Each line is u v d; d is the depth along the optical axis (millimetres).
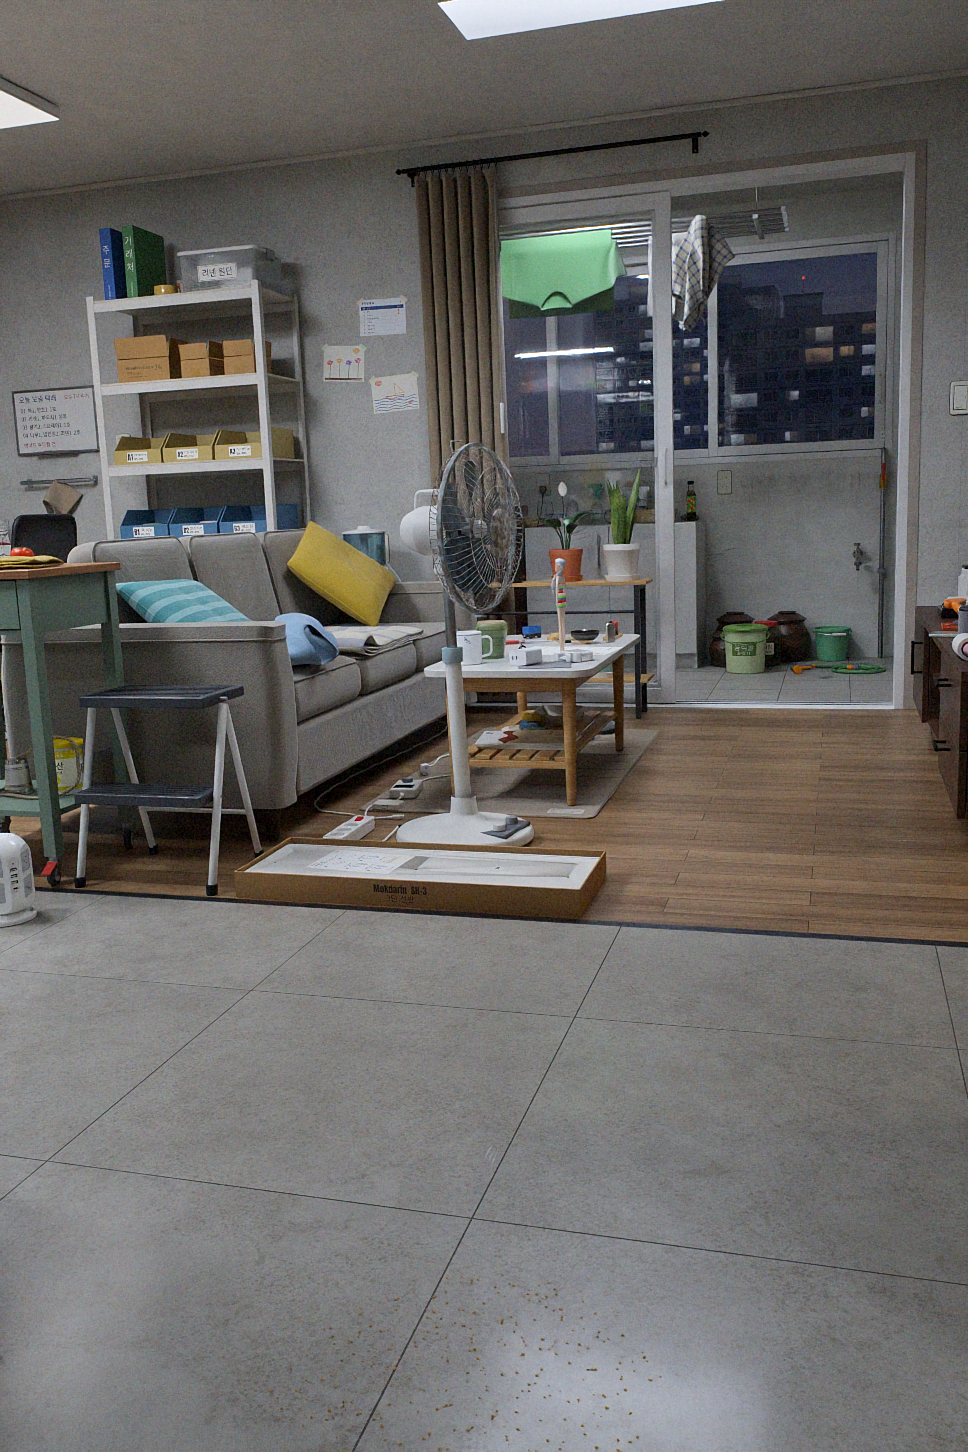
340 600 4373
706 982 2152
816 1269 1338
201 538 3886
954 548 4687
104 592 3071
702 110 4667
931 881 2666
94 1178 1582
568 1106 1725
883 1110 1679
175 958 2373
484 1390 1173
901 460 4682
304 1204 1504
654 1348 1223
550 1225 1440
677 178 4733
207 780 3173
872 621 6411
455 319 4988
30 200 5534
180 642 3125
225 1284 1352
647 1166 1560
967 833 3032
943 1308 1266
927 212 4510
